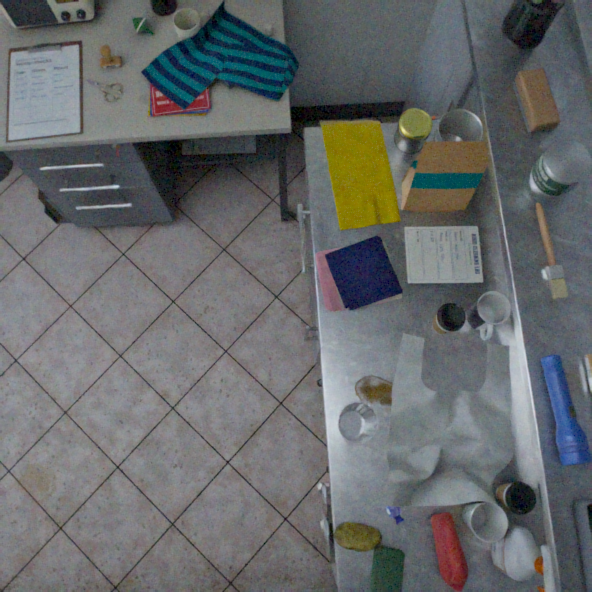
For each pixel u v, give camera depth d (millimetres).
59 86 1655
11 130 1619
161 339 2280
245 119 1630
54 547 2082
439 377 1344
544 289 921
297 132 2512
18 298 2323
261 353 2265
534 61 1030
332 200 1458
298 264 2358
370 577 1233
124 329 2290
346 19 1939
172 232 2395
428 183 1329
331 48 2080
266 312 2307
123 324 2295
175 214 2415
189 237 2389
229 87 1644
